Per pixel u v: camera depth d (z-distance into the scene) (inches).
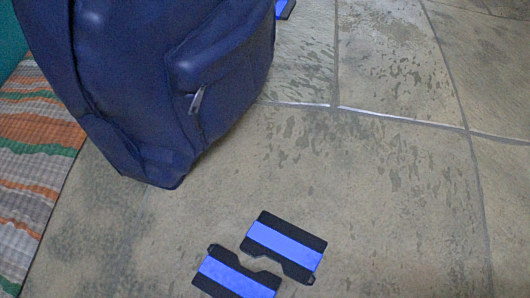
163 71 9.67
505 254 11.66
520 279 10.90
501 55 20.40
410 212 13.73
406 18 23.44
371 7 24.50
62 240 14.16
